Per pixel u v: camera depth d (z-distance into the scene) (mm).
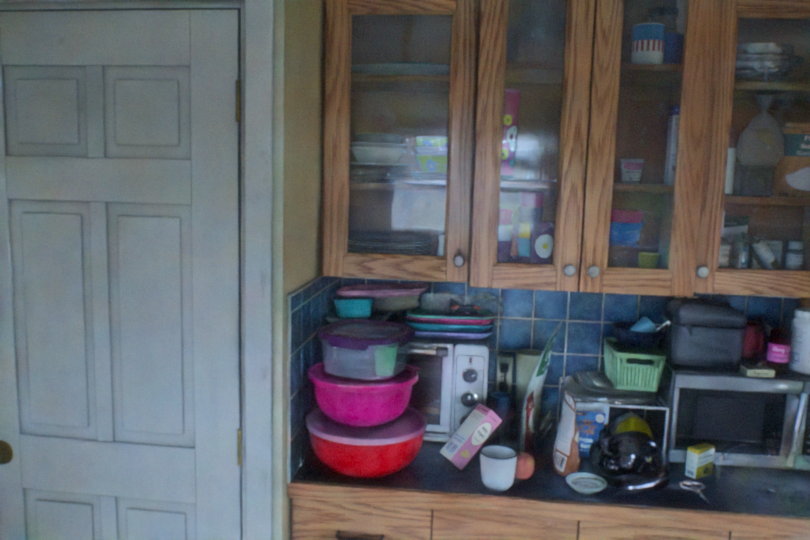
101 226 1693
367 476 1763
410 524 1765
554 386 2276
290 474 1772
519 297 2249
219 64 1607
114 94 1650
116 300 1723
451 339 2029
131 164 1663
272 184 1622
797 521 1636
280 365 1685
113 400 1760
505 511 1715
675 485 1808
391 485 1770
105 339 1731
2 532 1841
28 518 1836
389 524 1771
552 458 1965
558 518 1703
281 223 1638
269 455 1703
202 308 1690
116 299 1723
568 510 1697
